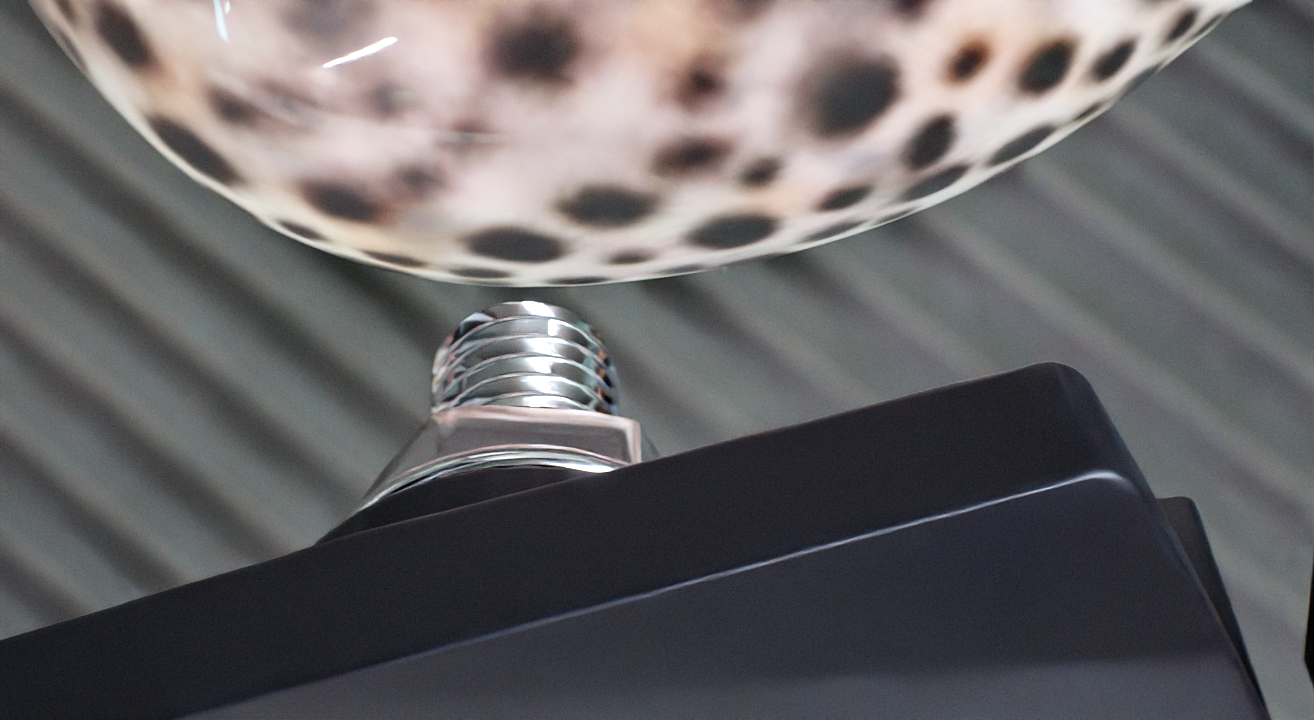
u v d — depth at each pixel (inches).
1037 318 7.01
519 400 4.47
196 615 3.42
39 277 7.63
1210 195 6.93
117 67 6.19
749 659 3.22
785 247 6.51
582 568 3.24
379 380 7.39
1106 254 6.98
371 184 6.04
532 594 3.23
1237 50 6.95
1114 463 3.12
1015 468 3.14
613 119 5.85
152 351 7.54
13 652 3.48
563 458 4.04
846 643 3.21
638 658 3.21
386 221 6.17
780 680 3.24
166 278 7.55
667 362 7.21
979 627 3.20
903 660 3.23
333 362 7.42
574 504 3.37
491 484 3.89
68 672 3.40
